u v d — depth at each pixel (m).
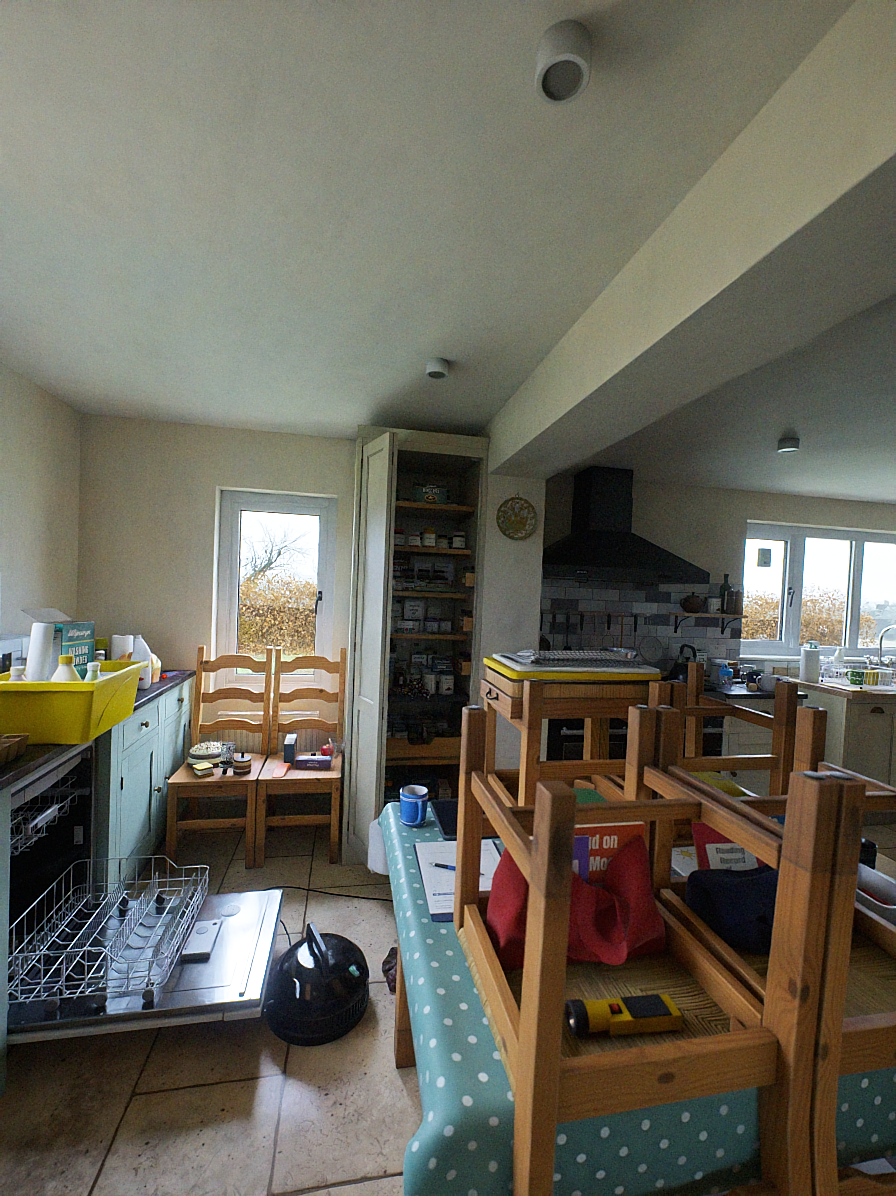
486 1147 0.666
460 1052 0.751
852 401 2.002
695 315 1.105
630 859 0.941
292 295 1.589
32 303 1.702
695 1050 0.681
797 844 0.686
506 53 0.848
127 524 2.906
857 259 0.905
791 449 2.506
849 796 0.665
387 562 2.315
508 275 1.442
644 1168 0.705
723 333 1.175
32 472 2.430
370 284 1.513
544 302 1.568
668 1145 0.709
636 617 3.490
